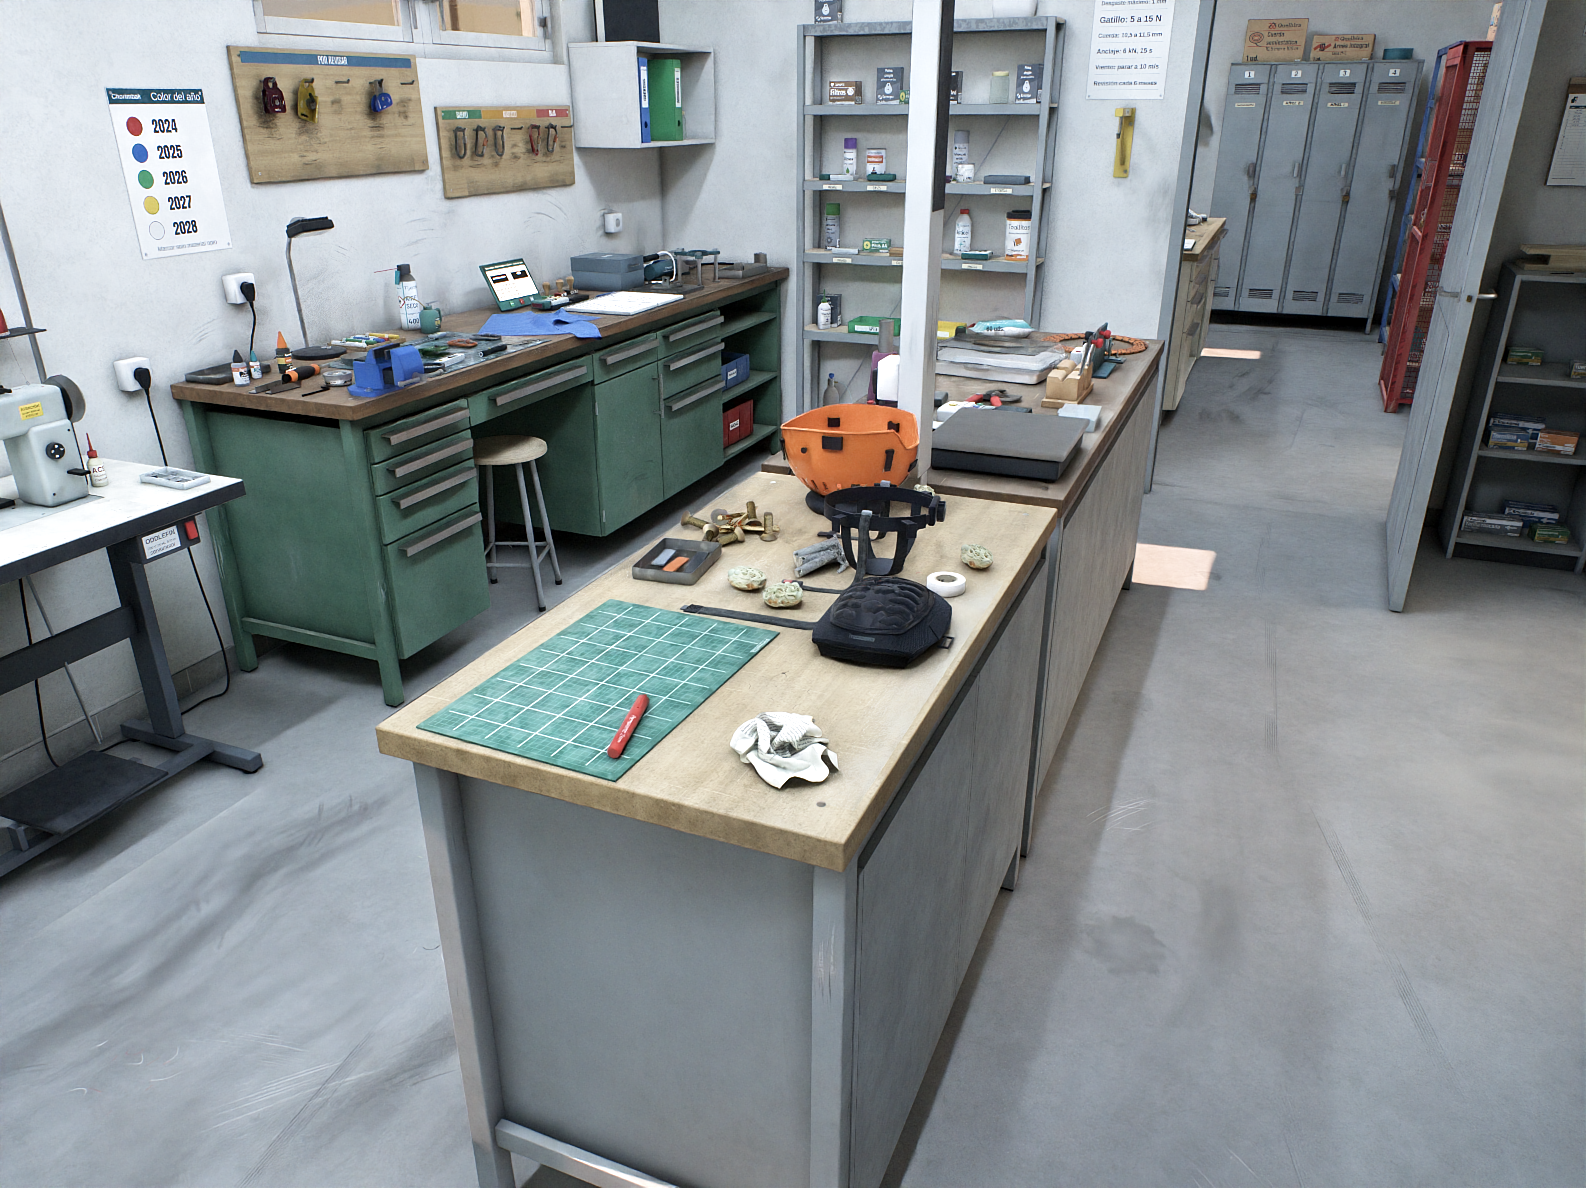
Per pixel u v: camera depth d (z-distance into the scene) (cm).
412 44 390.8
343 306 372.9
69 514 252.5
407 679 348.3
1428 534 459.2
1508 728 317.5
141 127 298.6
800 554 192.8
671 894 143.8
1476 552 432.7
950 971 194.7
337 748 311.1
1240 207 850.1
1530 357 421.6
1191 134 448.6
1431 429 363.9
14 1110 199.5
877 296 523.6
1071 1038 213.4
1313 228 836.3
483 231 431.2
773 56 501.9
